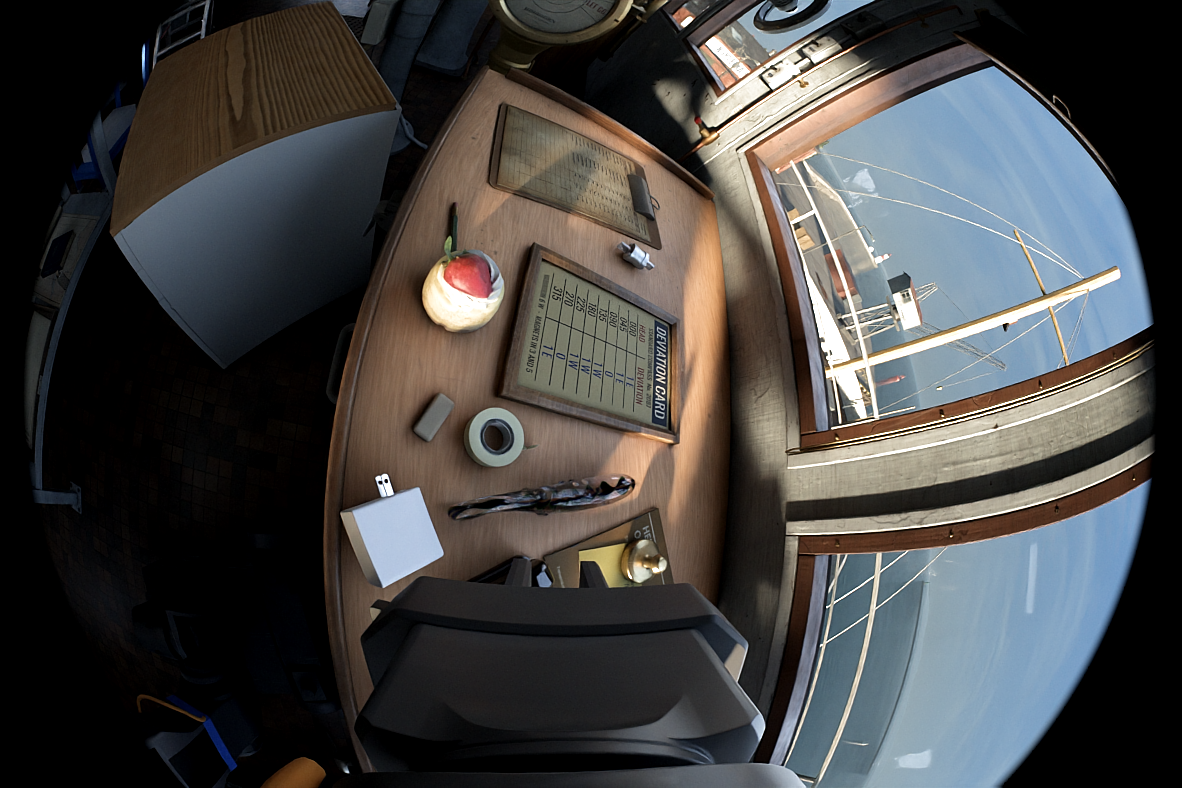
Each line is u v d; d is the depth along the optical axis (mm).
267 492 733
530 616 81
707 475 506
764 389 541
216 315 513
